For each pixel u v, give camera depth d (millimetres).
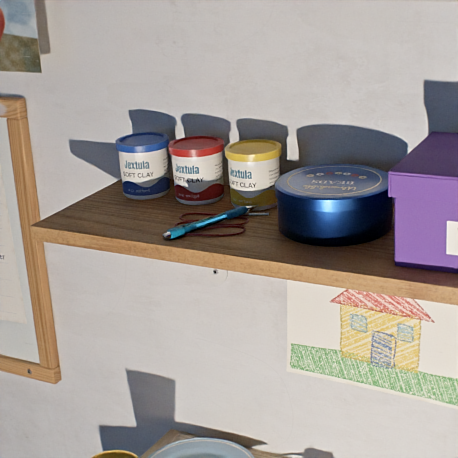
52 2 1372
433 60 1139
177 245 1131
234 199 1234
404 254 1026
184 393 1488
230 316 1399
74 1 1354
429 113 1162
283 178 1154
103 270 1486
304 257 1074
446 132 1122
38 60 1346
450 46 1124
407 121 1179
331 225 1088
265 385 1409
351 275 1027
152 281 1447
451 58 1128
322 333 1332
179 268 1415
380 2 1147
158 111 1346
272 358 1388
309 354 1353
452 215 988
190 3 1268
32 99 1446
